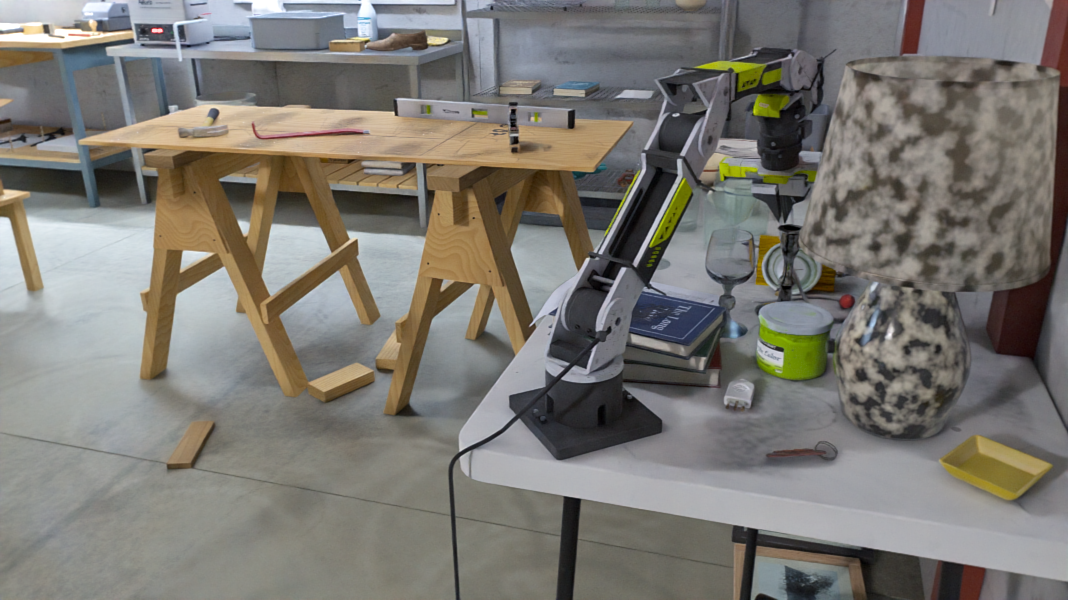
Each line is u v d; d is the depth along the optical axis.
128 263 3.827
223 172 2.650
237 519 2.109
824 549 1.949
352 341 3.047
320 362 2.897
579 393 1.009
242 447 2.412
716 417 1.075
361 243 4.045
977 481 0.919
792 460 0.985
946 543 0.881
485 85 4.517
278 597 1.855
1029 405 1.094
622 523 2.077
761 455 0.995
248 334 3.112
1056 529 0.865
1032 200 0.858
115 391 2.725
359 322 3.200
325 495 2.197
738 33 4.058
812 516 0.915
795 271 1.349
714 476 0.957
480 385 2.733
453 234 2.250
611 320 1.006
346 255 3.070
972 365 1.198
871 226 0.889
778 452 0.977
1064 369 1.088
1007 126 0.827
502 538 2.030
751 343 1.271
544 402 1.084
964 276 0.863
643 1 4.131
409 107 2.774
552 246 3.973
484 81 4.511
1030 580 1.133
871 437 1.028
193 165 2.459
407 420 2.538
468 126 2.636
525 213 4.440
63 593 1.874
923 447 1.007
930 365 0.962
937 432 1.024
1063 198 1.131
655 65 4.224
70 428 2.518
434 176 2.135
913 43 2.973
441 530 2.060
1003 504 0.904
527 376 1.183
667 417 1.077
